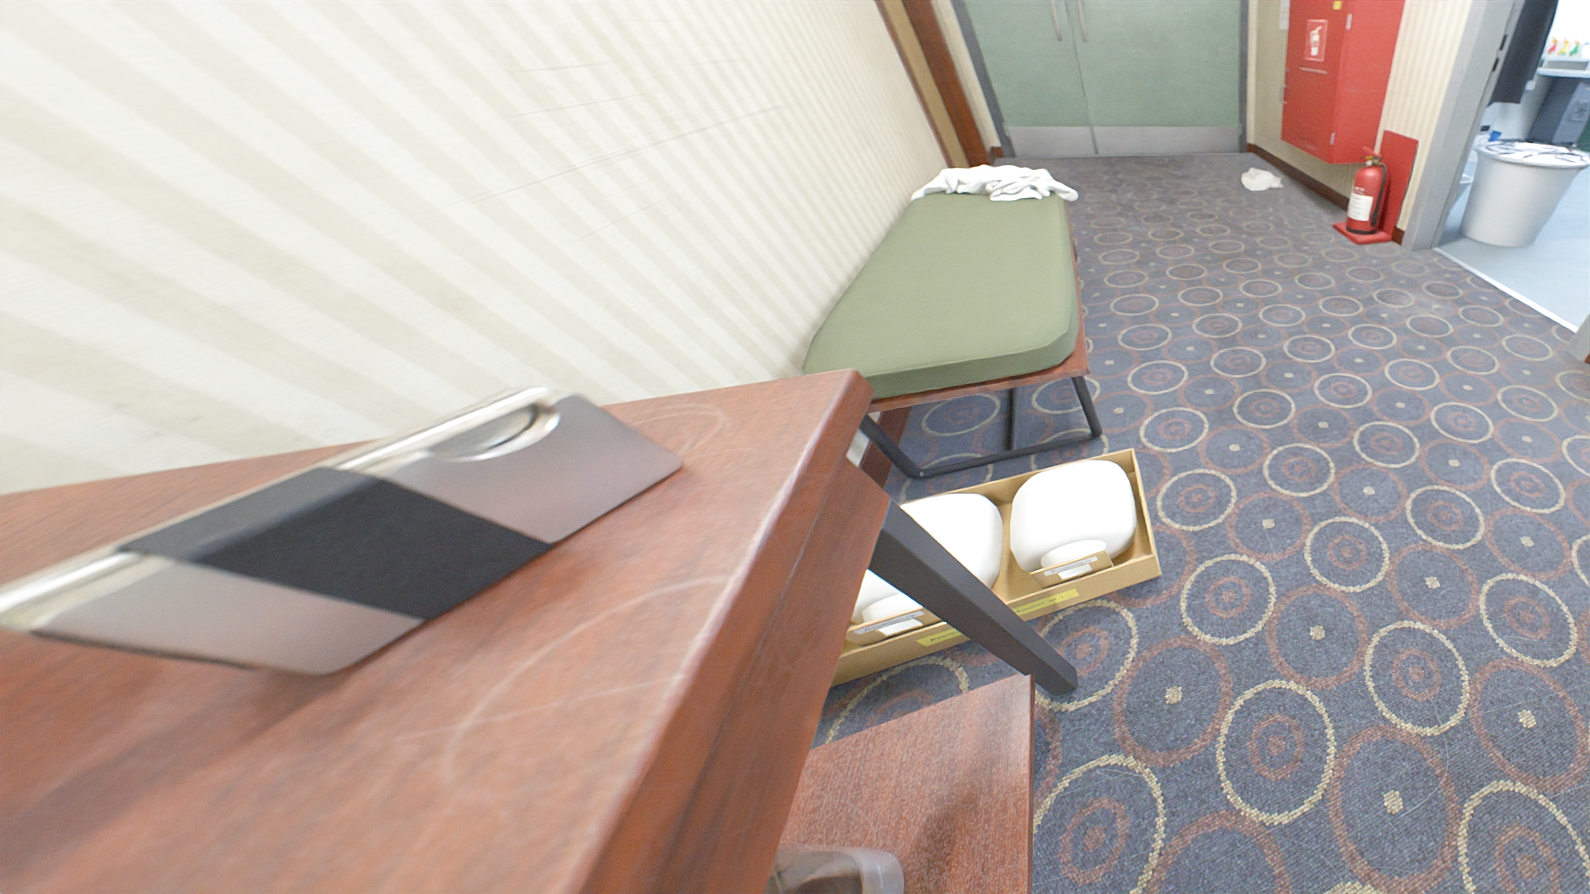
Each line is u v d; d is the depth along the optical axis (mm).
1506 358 1488
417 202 388
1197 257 2004
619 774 128
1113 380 1274
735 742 178
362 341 343
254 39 328
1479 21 1576
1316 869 545
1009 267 1025
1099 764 611
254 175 315
